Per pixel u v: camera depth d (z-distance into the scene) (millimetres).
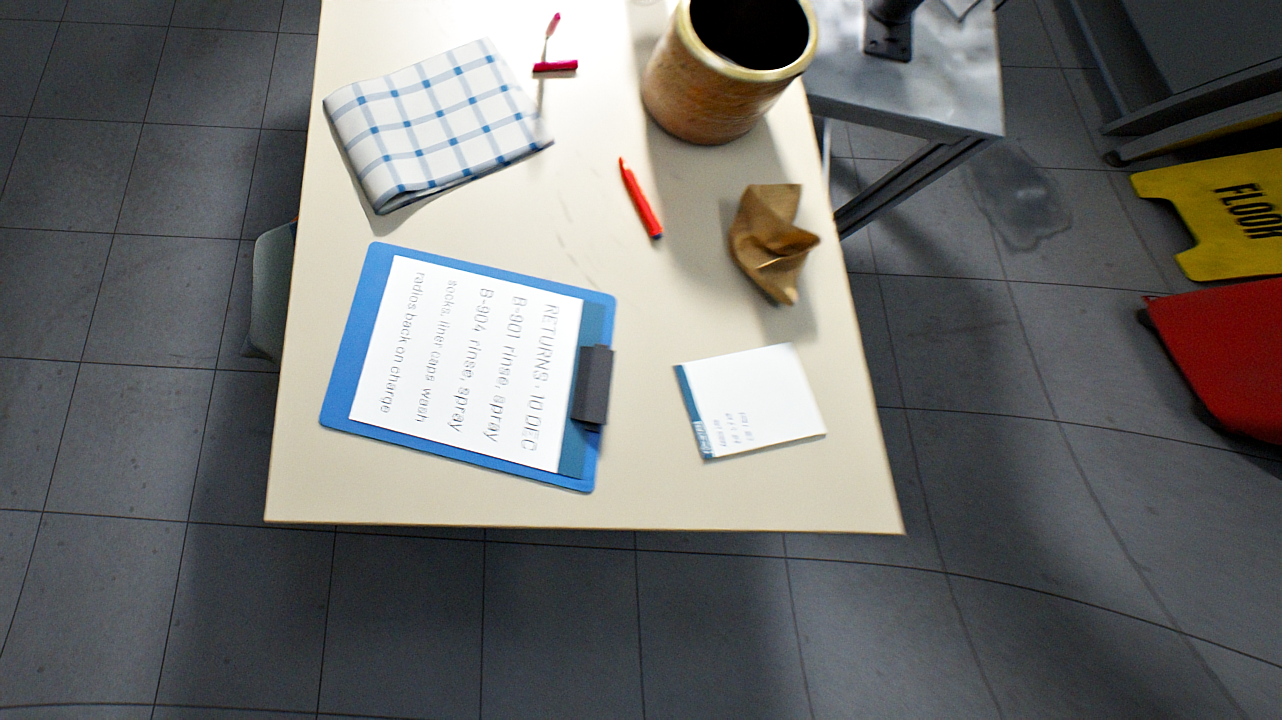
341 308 877
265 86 1873
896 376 1561
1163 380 1568
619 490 792
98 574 1398
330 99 987
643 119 991
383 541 1425
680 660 1339
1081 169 1774
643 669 1333
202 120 1830
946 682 1339
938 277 1656
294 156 1786
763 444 807
